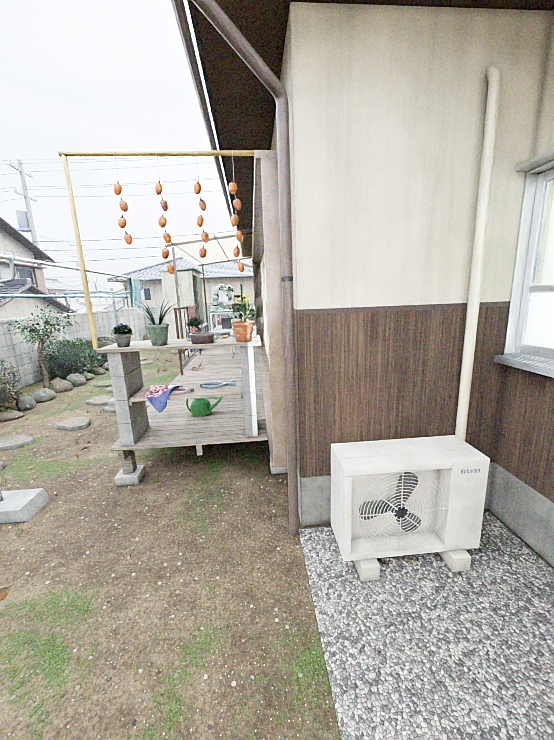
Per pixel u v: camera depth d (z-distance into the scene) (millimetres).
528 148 1700
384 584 1646
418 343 1884
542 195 1711
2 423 4106
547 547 1749
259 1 1470
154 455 3112
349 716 1137
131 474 2637
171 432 2769
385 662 1299
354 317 1818
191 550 1918
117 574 1768
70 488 2607
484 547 1858
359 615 1492
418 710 1146
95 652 1377
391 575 1696
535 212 1750
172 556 1878
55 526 2167
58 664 1336
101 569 1805
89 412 4402
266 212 1791
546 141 1634
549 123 1613
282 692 1215
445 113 1629
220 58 1810
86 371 6738
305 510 2067
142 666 1318
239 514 2221
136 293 4040
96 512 2297
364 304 1809
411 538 1780
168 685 1250
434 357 1912
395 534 1814
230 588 1658
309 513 2074
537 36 1588
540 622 1432
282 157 1535
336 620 1473
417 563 1765
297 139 1598
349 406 1935
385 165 1659
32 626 1498
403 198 1702
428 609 1508
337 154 1628
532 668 1260
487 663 1282
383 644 1365
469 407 2005
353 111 1592
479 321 1887
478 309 1811
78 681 1274
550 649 1324
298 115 1575
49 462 3048
